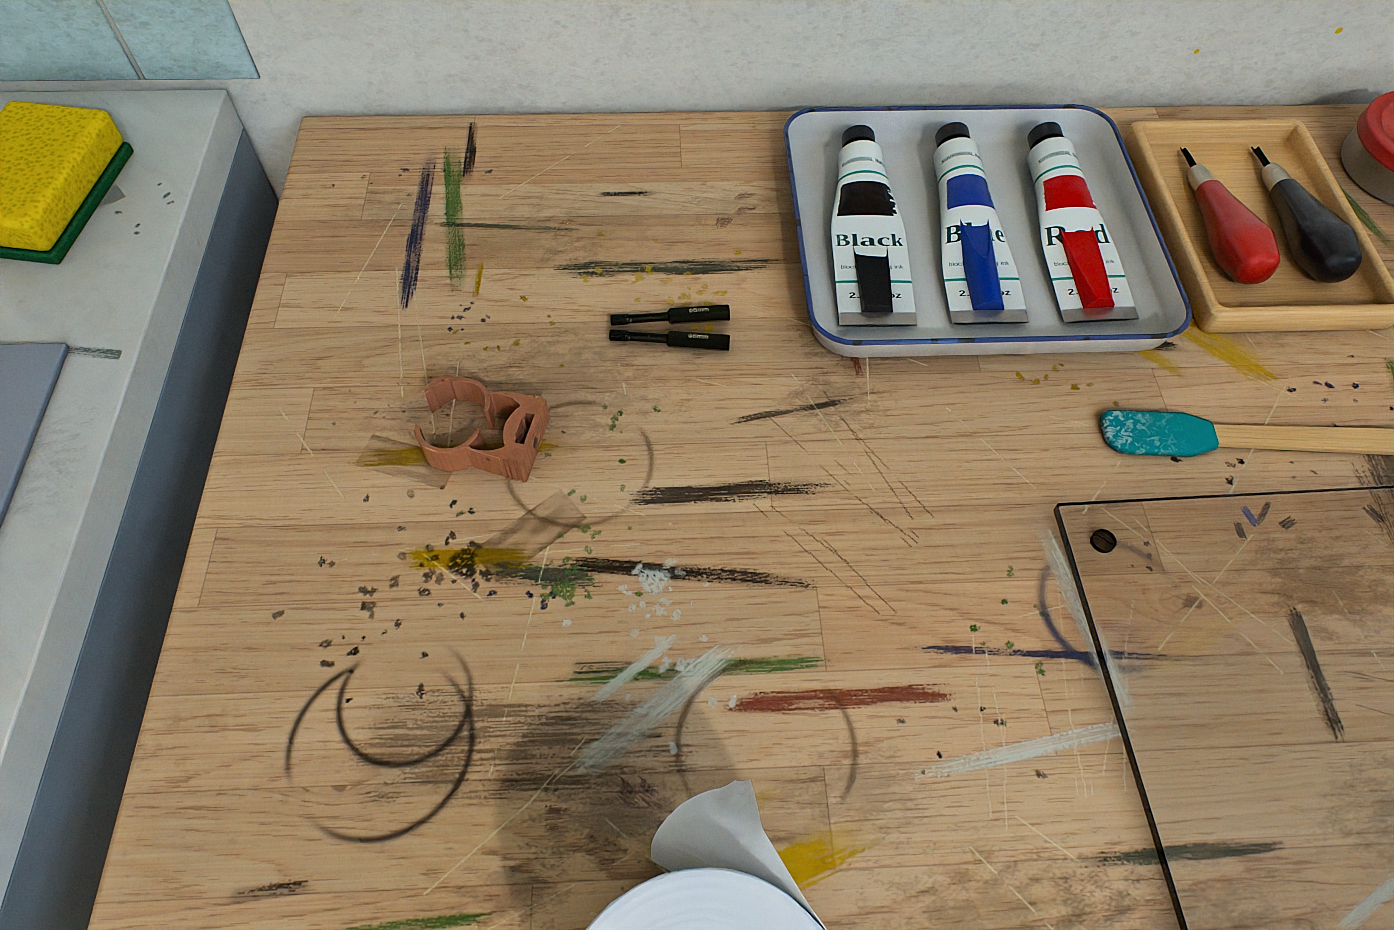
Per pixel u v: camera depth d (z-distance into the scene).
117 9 0.570
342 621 0.444
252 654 0.434
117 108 0.599
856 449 0.500
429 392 0.493
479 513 0.475
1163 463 0.499
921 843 0.398
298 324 0.536
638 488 0.485
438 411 0.507
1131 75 0.645
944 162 0.580
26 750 0.403
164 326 0.526
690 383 0.520
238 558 0.459
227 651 0.435
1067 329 0.544
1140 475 0.495
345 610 0.446
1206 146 0.624
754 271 0.565
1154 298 0.552
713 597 0.454
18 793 0.398
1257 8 0.607
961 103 0.658
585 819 0.400
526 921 0.379
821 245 0.574
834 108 0.608
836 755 0.416
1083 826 0.402
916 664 0.439
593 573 0.459
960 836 0.399
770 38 0.609
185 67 0.605
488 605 0.449
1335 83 0.658
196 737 0.414
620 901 0.297
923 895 0.387
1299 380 0.530
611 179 0.603
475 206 0.588
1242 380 0.529
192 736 0.414
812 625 0.448
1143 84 0.652
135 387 0.495
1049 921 0.383
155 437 0.514
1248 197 0.600
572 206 0.590
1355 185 0.615
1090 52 0.629
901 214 0.589
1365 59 0.643
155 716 0.419
